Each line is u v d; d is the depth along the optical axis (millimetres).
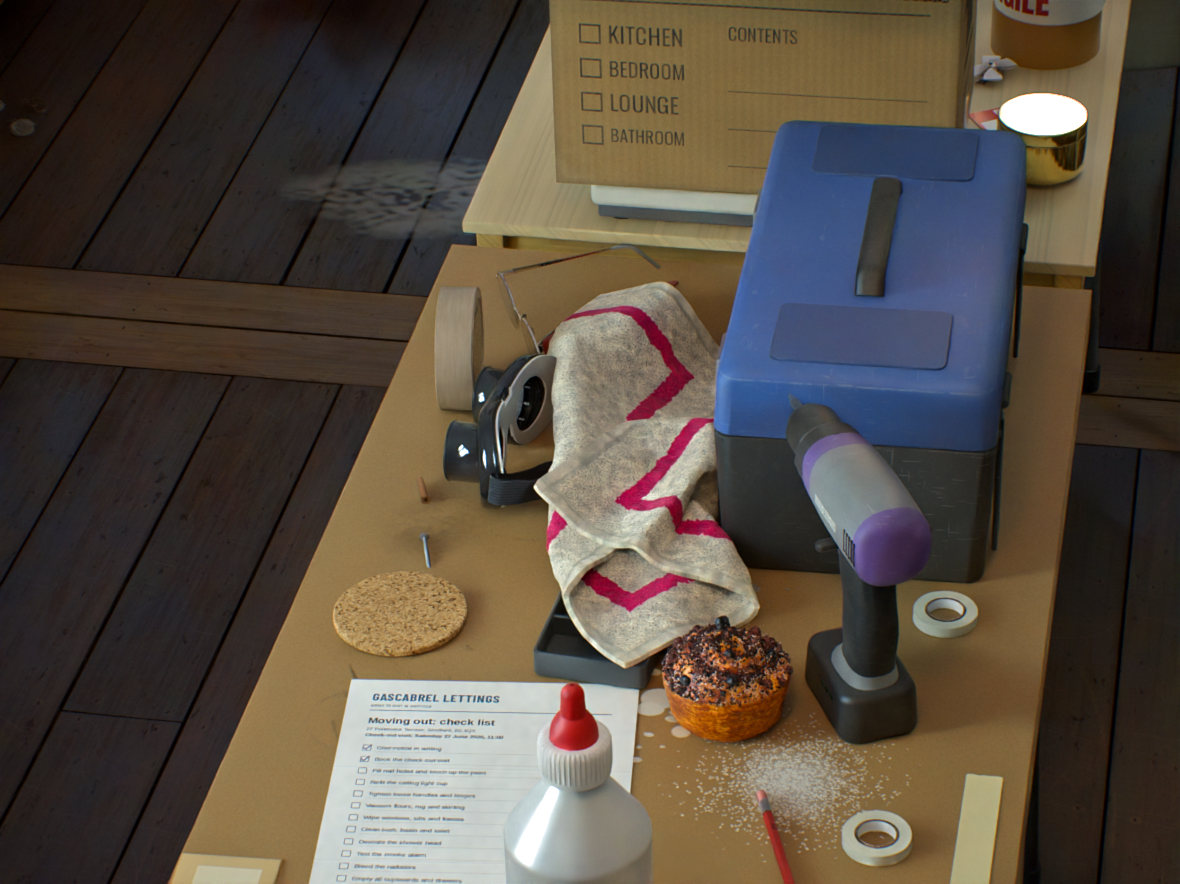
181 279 4354
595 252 2836
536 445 2668
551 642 2441
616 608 2444
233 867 2249
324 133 4677
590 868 1980
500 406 2583
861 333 2451
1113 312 4218
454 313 2659
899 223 2587
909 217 2595
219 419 4072
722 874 2231
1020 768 2315
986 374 2406
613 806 1990
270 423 4063
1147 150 4564
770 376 2418
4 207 4525
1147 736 3513
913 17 2782
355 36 4925
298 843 2270
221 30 4958
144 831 3431
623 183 2919
